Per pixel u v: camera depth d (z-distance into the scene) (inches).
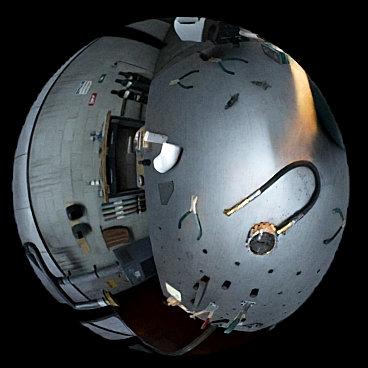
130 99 54.70
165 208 14.05
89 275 34.30
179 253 13.47
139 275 53.84
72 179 40.06
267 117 4.99
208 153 9.05
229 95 6.49
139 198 74.44
